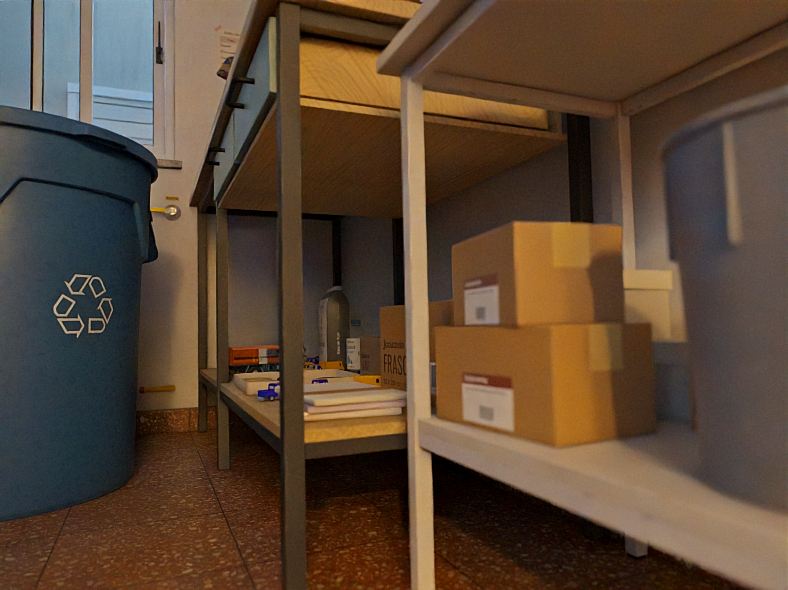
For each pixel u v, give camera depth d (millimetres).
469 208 1526
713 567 381
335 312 1966
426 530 797
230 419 2300
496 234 683
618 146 976
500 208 1392
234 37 2400
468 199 1531
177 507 1275
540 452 573
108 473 1377
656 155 965
